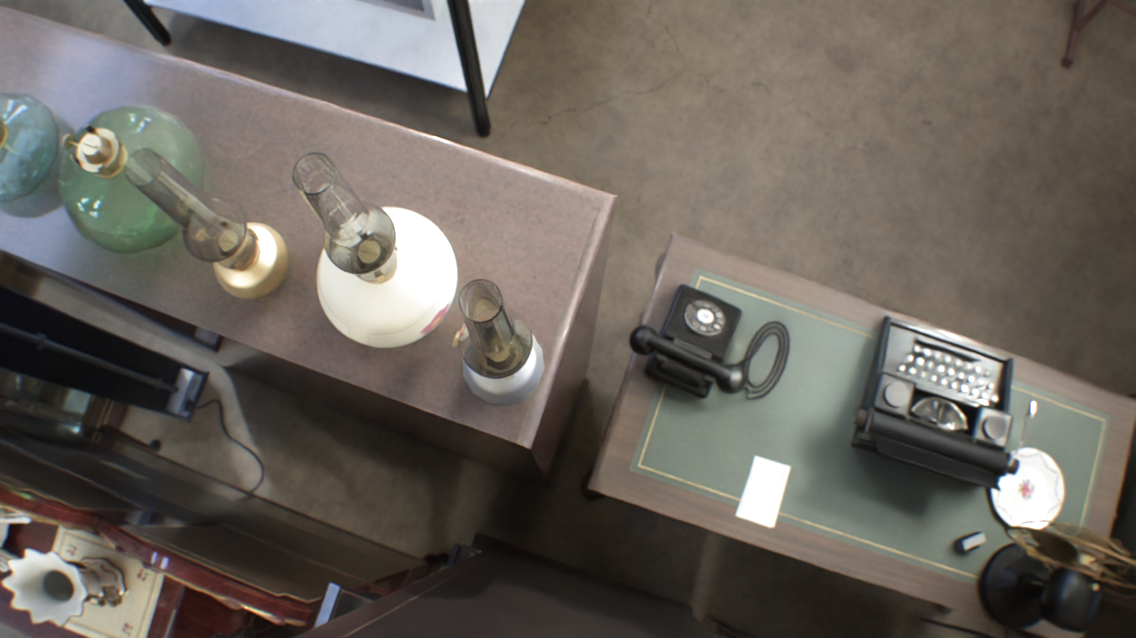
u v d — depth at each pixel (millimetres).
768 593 2575
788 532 1866
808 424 1908
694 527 2611
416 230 993
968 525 1868
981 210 2798
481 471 2638
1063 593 1577
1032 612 1797
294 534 1750
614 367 2698
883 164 2824
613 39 2898
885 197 2803
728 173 2814
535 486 2631
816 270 2757
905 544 1860
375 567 1721
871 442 1808
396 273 973
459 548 1866
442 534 2603
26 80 1130
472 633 822
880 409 1823
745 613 2564
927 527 1867
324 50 2643
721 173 2813
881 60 2894
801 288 1964
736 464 1892
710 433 1904
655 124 2843
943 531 1865
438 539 2601
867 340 1943
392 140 1112
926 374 1867
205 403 2670
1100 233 2788
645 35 2902
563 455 2618
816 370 1930
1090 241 2783
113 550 1339
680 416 1910
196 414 2663
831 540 1863
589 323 1536
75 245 1086
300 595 1161
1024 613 1795
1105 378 2697
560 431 1918
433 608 889
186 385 2484
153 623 1319
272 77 2870
